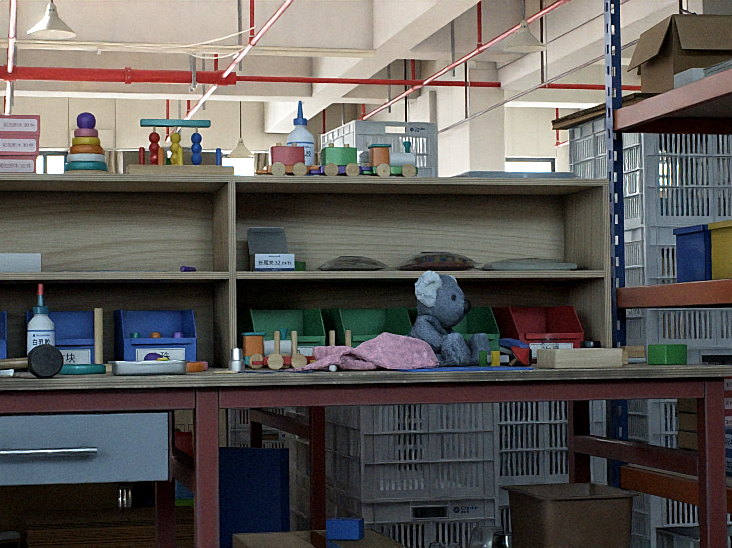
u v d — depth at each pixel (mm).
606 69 3781
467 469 4749
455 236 3676
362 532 3251
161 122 3415
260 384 2765
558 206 3735
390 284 3636
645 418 5061
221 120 18686
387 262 3637
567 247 3711
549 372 2884
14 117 3284
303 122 3524
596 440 3521
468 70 14353
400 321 3485
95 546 4658
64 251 3476
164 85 15649
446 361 3176
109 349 3488
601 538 3191
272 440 8259
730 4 10273
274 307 3574
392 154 3445
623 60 13999
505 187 3510
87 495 5156
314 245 3600
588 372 2901
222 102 18697
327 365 2943
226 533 4813
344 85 15242
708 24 5158
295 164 3377
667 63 5218
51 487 5132
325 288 3602
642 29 11608
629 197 5195
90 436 2722
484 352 3196
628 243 5204
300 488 5636
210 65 15759
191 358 3276
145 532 4693
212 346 3539
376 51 13177
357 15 13368
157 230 3523
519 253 3708
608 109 3771
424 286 3219
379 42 13165
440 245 3667
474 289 3680
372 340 3002
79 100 18327
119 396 2740
